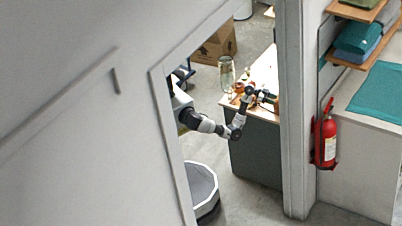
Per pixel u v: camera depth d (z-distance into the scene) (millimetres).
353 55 3768
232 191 4861
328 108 3973
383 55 4485
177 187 2769
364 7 3589
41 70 1841
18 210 1953
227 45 5843
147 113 2398
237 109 4372
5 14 1661
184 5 2375
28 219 2007
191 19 2449
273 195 4825
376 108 4091
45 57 1838
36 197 2005
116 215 2444
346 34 3782
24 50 1759
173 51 2387
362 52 3730
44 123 1887
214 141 5245
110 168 2306
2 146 1773
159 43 2315
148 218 2667
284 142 4117
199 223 4523
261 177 4822
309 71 3754
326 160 4211
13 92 1775
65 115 1997
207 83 5771
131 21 2130
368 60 3825
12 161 1860
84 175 2185
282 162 4271
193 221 3020
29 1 1717
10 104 1780
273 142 4467
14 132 1812
